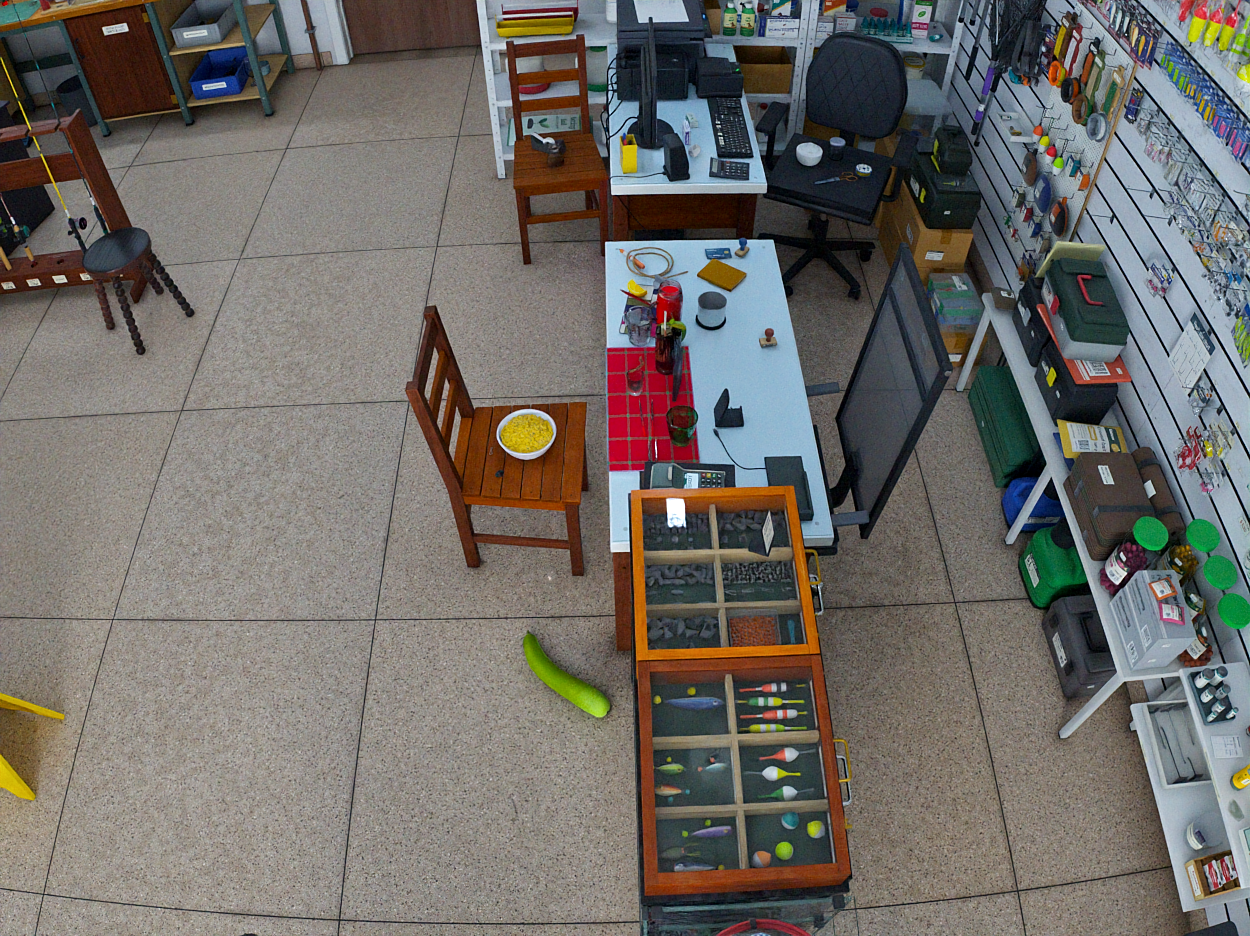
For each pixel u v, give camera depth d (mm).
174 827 2580
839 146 3654
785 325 2791
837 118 3736
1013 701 2814
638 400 2595
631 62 3501
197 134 4989
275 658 2941
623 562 2515
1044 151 3169
